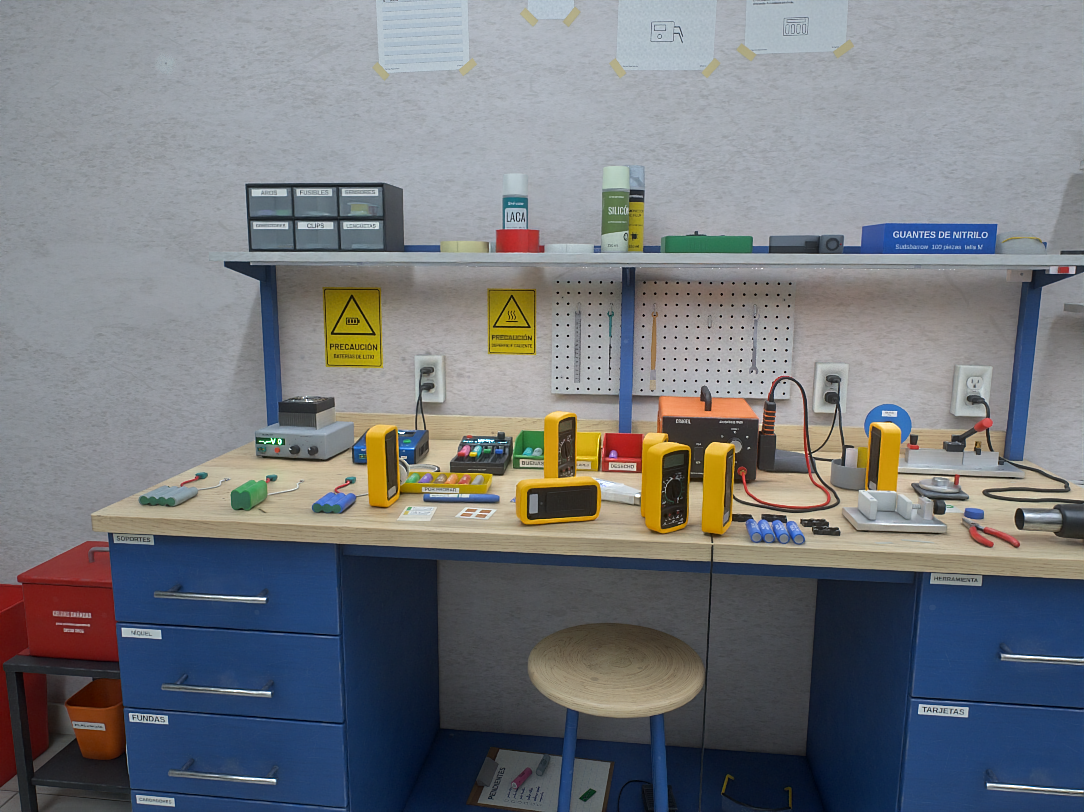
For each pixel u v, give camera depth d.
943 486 1.512
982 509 1.441
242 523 1.348
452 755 2.016
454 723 2.163
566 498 1.343
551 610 2.075
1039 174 1.765
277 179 1.973
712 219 1.864
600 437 1.772
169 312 2.065
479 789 1.881
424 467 1.710
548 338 1.958
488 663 2.122
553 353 1.940
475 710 2.149
